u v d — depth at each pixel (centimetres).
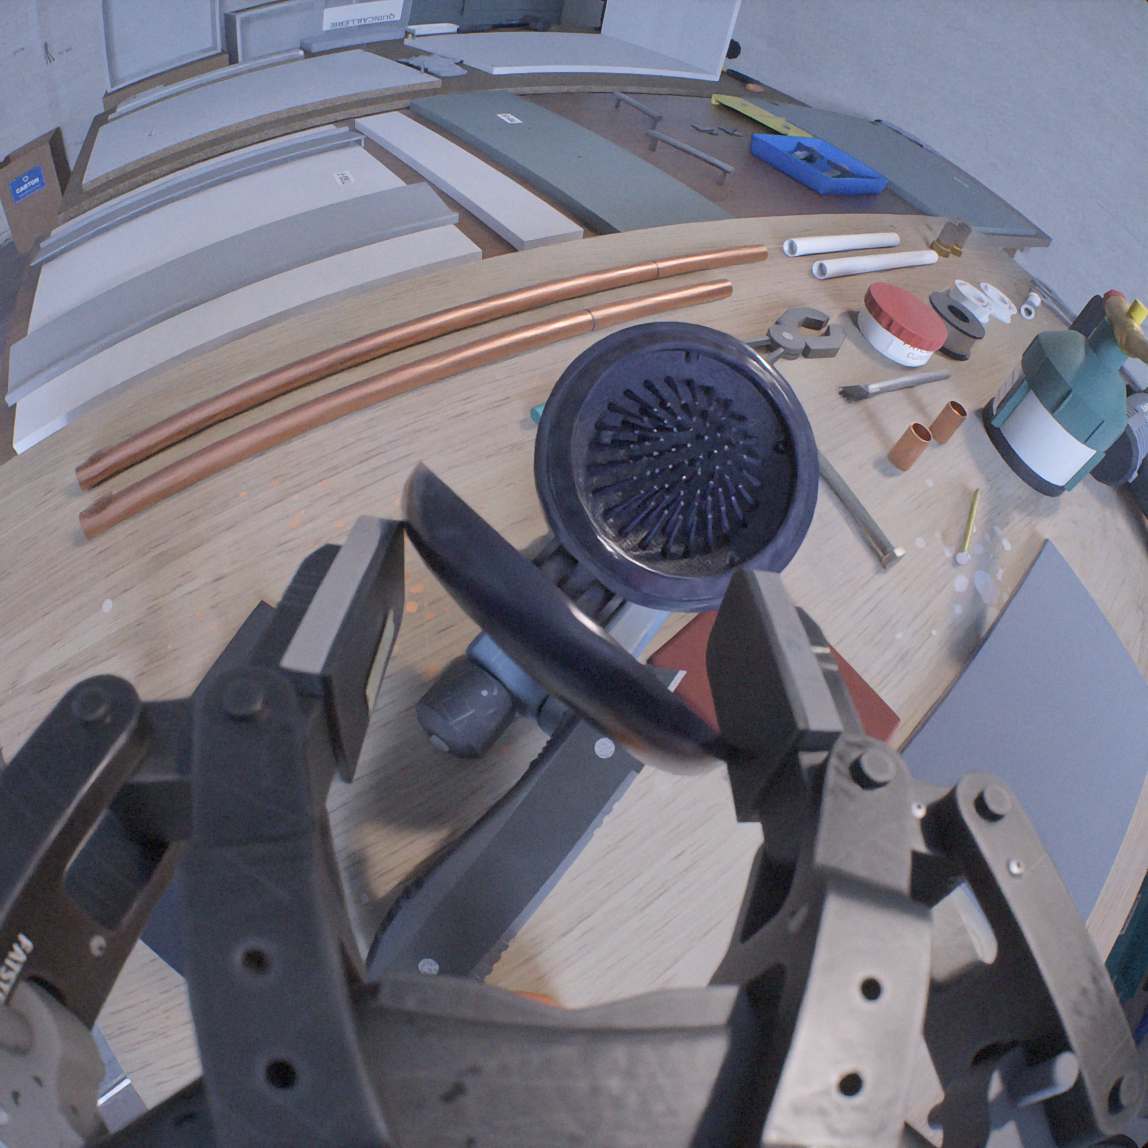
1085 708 25.1
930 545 29.9
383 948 15.5
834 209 74.5
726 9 105.7
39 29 97.2
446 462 27.8
